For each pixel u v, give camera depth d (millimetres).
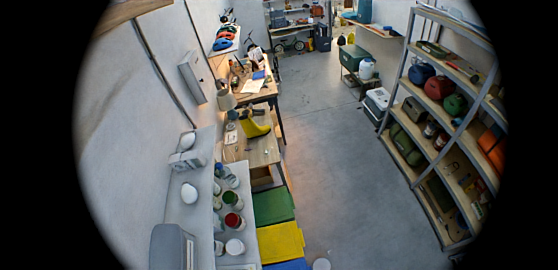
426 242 1226
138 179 413
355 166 2013
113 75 368
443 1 1011
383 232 1426
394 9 1719
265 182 1422
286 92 3247
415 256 1166
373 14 2162
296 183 1965
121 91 404
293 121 2684
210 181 559
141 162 449
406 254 1209
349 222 1569
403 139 1808
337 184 1888
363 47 2760
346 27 5948
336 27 6012
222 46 1418
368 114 2510
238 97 1745
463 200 955
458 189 1034
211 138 706
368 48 2624
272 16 3754
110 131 339
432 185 1520
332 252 1387
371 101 2331
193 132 710
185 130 811
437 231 1213
